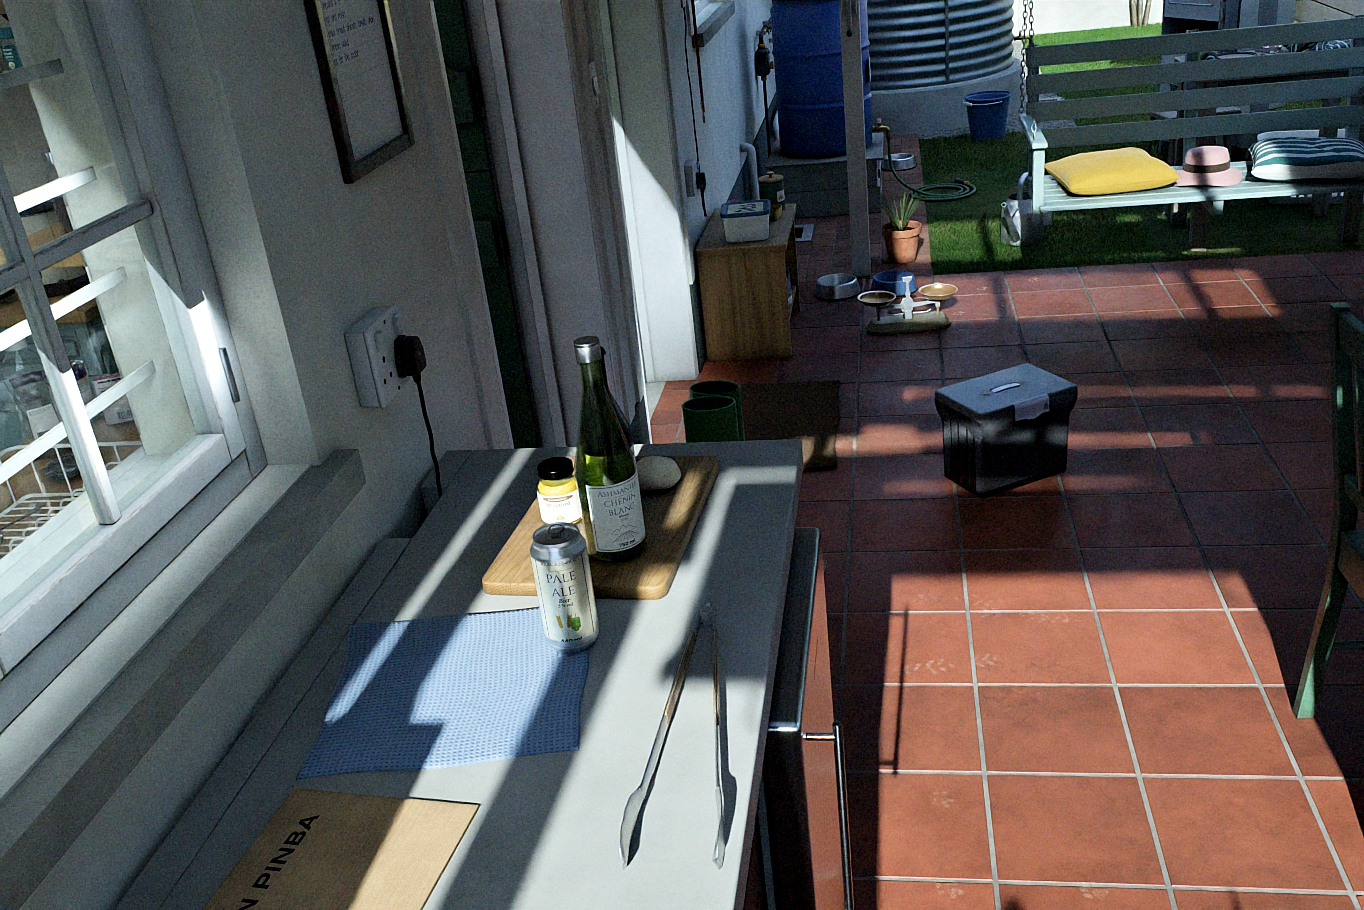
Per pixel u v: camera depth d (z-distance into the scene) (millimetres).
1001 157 7199
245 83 1472
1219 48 4745
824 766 1769
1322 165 4412
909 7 7835
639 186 4362
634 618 1540
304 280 1602
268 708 1452
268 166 1520
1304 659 2758
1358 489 2271
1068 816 2403
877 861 2352
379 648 1539
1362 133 5043
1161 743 2562
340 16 1742
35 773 1093
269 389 1590
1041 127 7866
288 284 1560
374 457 1824
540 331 3296
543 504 1719
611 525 1598
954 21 7889
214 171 1471
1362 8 8963
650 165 4323
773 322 4701
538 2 2936
